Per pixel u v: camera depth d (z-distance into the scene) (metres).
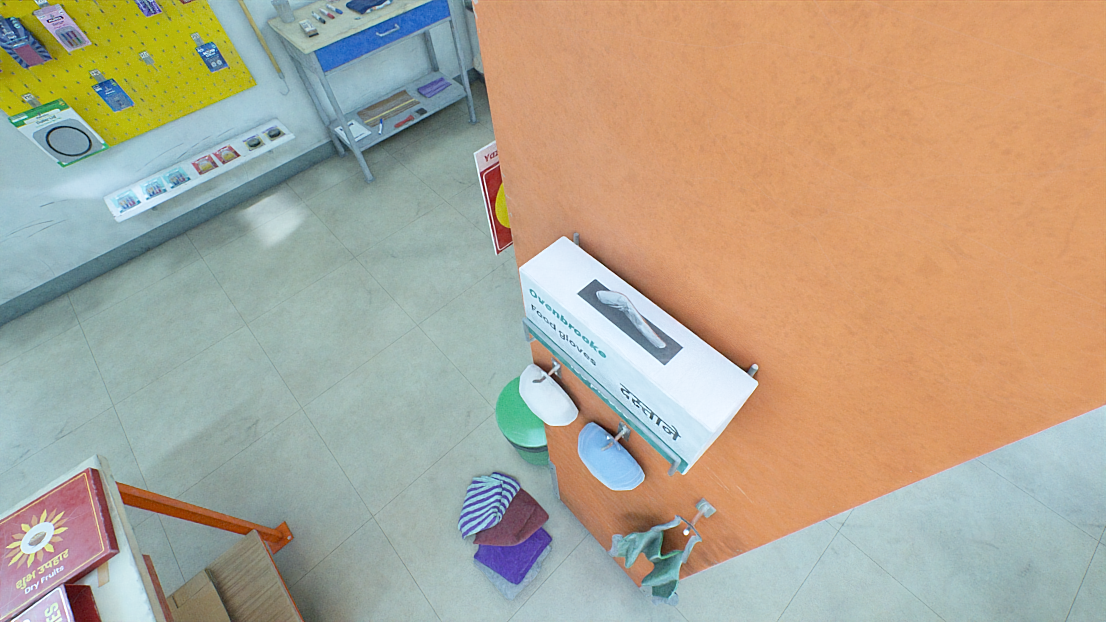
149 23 2.055
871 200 0.227
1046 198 0.179
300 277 2.444
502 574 1.588
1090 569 1.580
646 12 0.257
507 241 0.669
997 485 1.734
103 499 1.017
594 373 0.450
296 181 2.874
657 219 0.355
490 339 2.180
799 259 0.279
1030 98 0.166
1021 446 1.808
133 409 2.065
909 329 0.253
